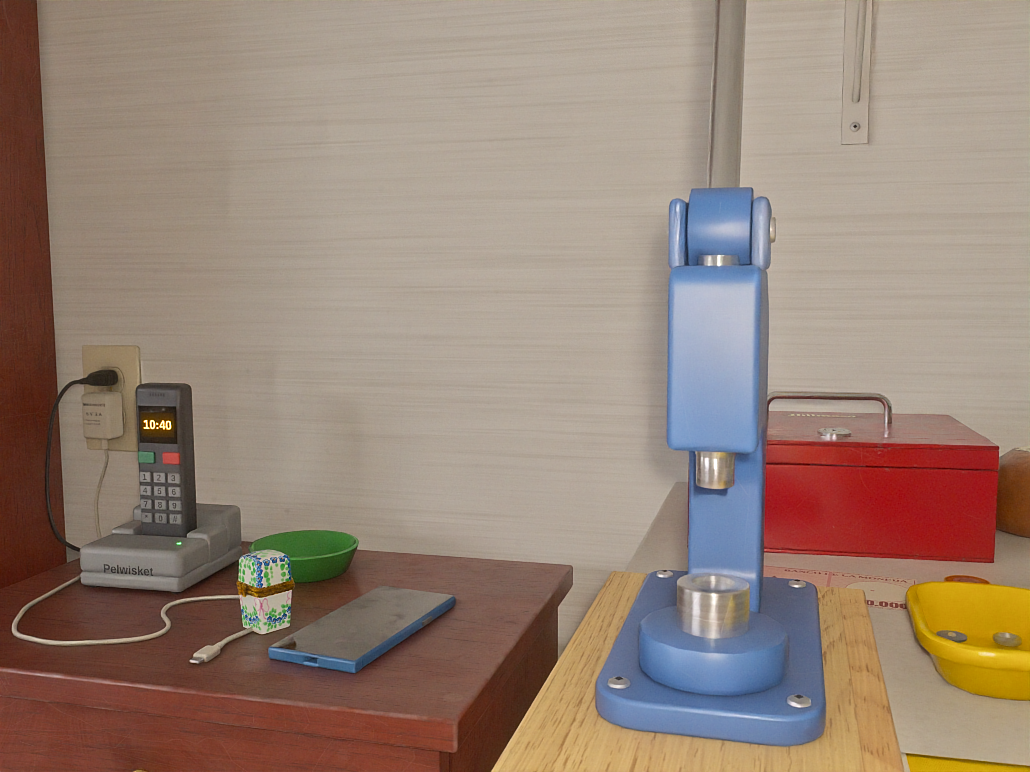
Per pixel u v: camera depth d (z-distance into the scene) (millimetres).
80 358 1096
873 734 379
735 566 474
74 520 1120
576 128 929
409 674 691
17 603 844
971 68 839
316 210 1005
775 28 875
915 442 675
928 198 858
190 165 1036
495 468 985
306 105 996
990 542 667
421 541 1013
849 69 858
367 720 635
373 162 984
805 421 772
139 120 1046
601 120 923
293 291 1021
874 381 885
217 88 1019
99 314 1084
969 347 862
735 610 396
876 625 553
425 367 993
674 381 380
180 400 903
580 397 955
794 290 894
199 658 710
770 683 388
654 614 423
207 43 1017
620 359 941
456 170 963
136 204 1058
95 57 1052
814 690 390
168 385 906
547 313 955
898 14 849
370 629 752
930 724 432
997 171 842
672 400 381
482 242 964
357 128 985
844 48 857
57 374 1106
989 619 532
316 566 888
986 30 833
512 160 948
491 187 956
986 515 666
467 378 983
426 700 649
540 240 949
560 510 972
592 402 953
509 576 913
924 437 695
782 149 884
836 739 375
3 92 1007
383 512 1021
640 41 906
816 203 882
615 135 921
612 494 957
